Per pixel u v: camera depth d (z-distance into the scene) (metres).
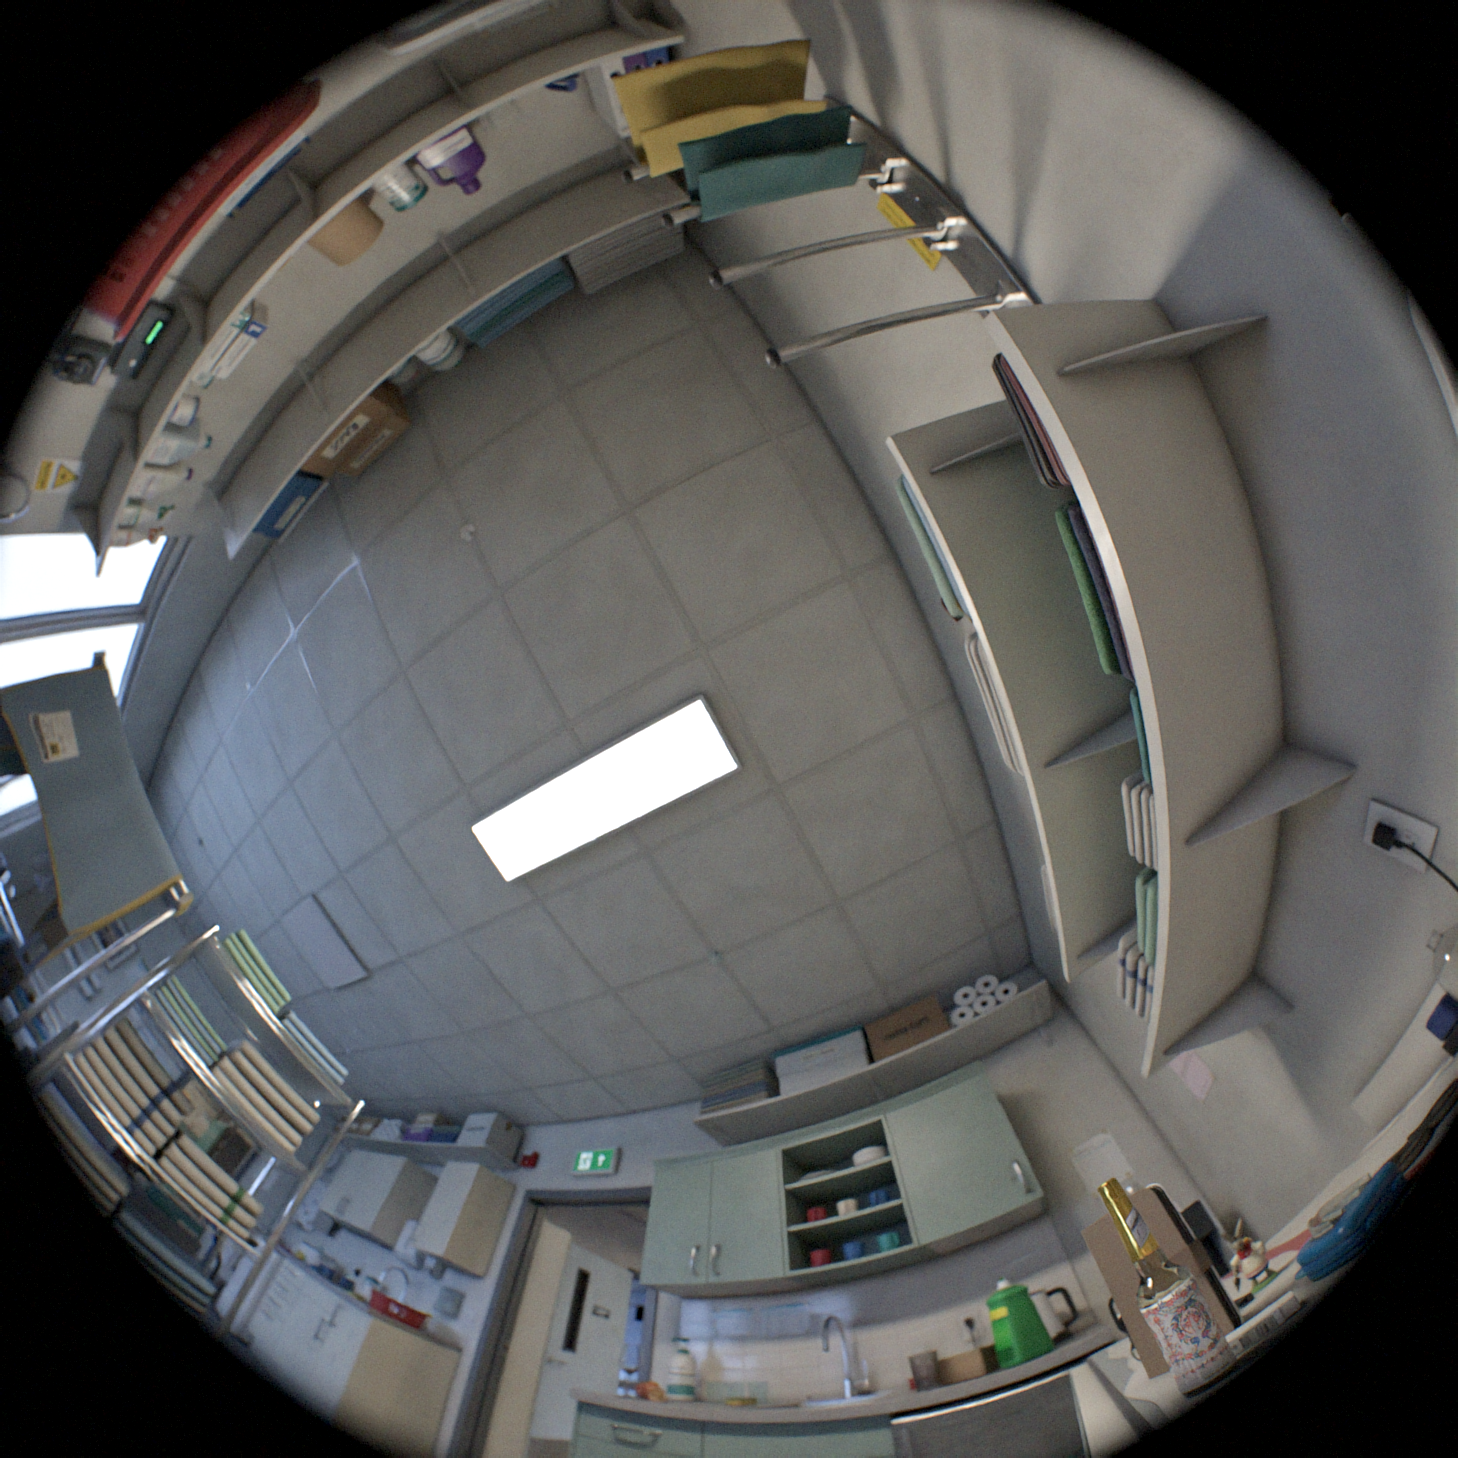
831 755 1.751
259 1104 0.551
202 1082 0.485
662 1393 0.439
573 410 1.412
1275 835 0.400
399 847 1.840
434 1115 2.355
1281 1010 0.371
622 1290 1.972
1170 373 0.260
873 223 0.519
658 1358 0.727
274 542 1.449
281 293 0.465
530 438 1.435
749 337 1.353
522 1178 1.921
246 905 1.995
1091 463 0.296
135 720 1.255
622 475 1.490
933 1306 0.722
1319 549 0.217
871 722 1.722
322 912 1.935
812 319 1.005
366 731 1.703
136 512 0.500
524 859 1.817
